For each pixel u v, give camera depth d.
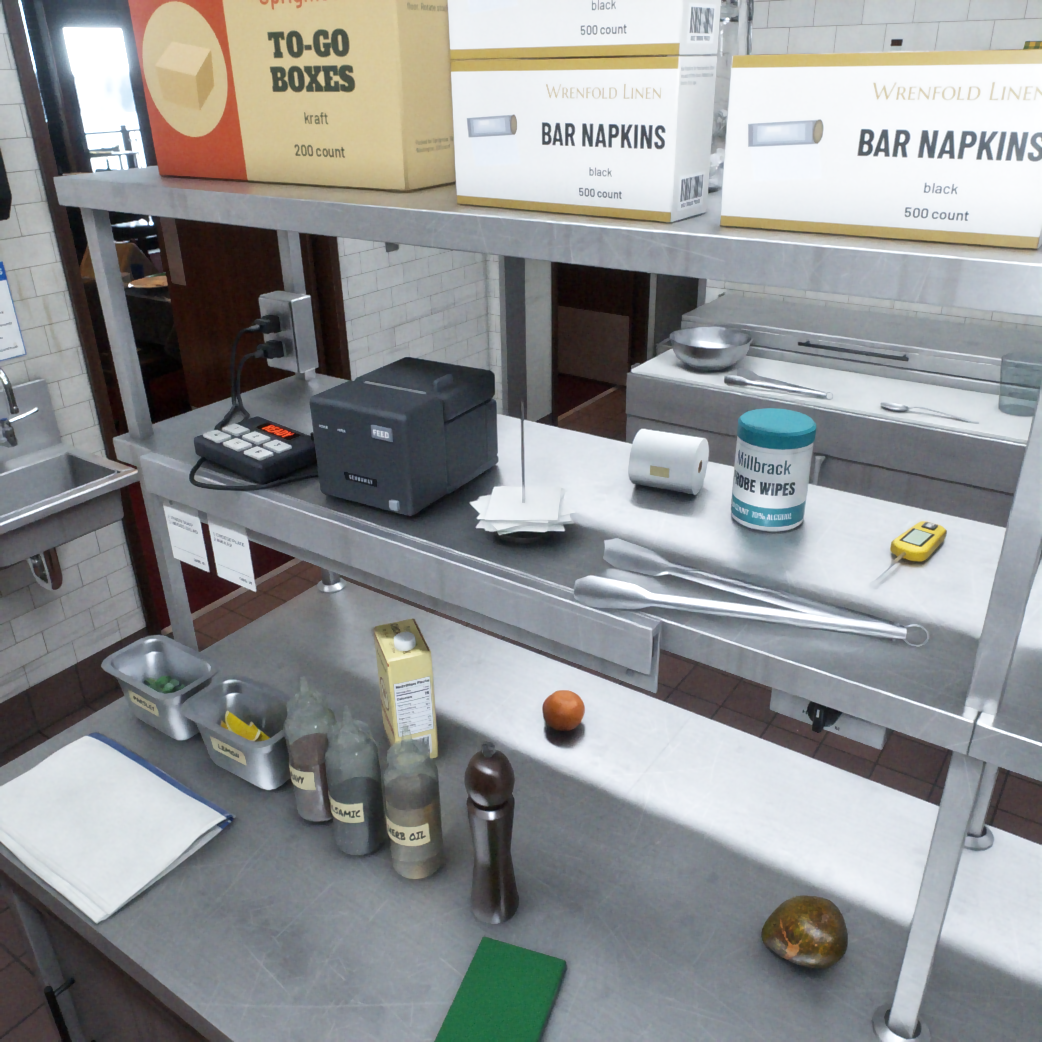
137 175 1.195
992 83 0.617
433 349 3.942
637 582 0.955
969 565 0.975
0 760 2.723
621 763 1.321
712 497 1.136
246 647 1.602
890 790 1.263
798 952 0.984
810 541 1.029
